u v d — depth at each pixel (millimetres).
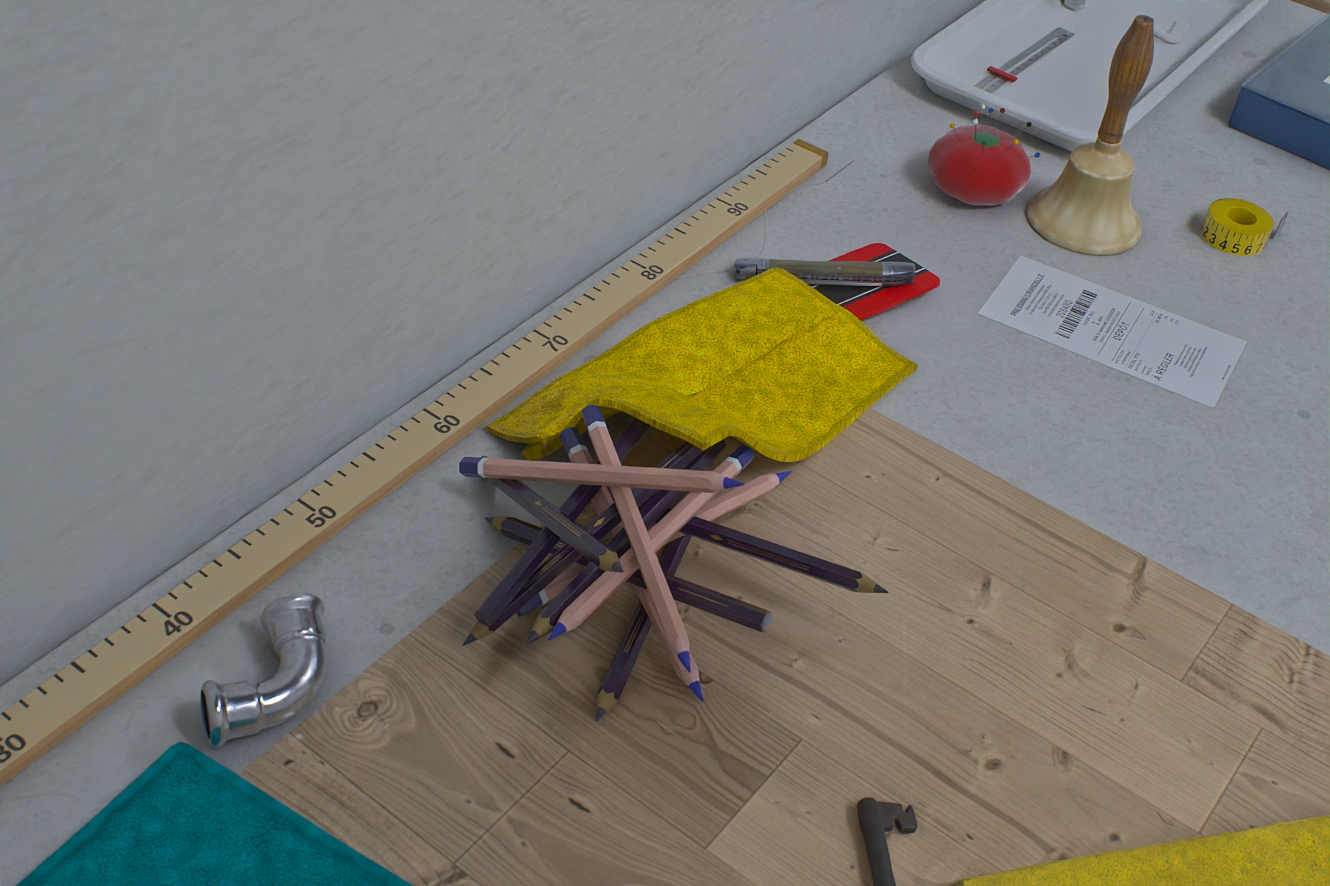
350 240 825
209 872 673
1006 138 1098
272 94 727
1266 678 799
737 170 1152
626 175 1025
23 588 749
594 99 951
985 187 1079
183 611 771
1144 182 1145
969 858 708
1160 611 828
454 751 732
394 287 876
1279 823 724
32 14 602
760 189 1084
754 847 705
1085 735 764
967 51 1265
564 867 691
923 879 698
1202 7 1356
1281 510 894
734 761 739
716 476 758
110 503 770
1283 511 893
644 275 1001
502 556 827
